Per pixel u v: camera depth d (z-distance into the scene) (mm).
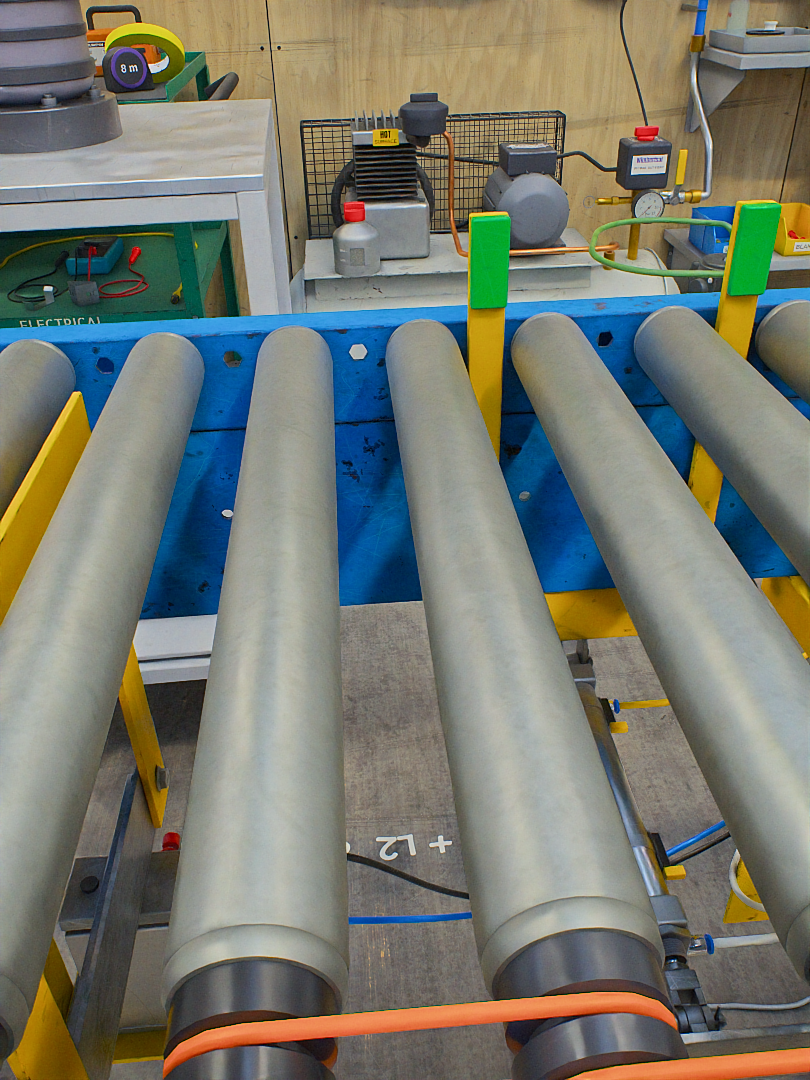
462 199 2133
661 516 382
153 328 605
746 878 829
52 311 1626
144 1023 688
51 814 272
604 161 2110
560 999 212
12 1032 232
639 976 219
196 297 1604
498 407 625
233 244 2150
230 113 1291
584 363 521
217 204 945
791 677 296
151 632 1325
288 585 348
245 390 619
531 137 2068
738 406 478
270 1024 208
